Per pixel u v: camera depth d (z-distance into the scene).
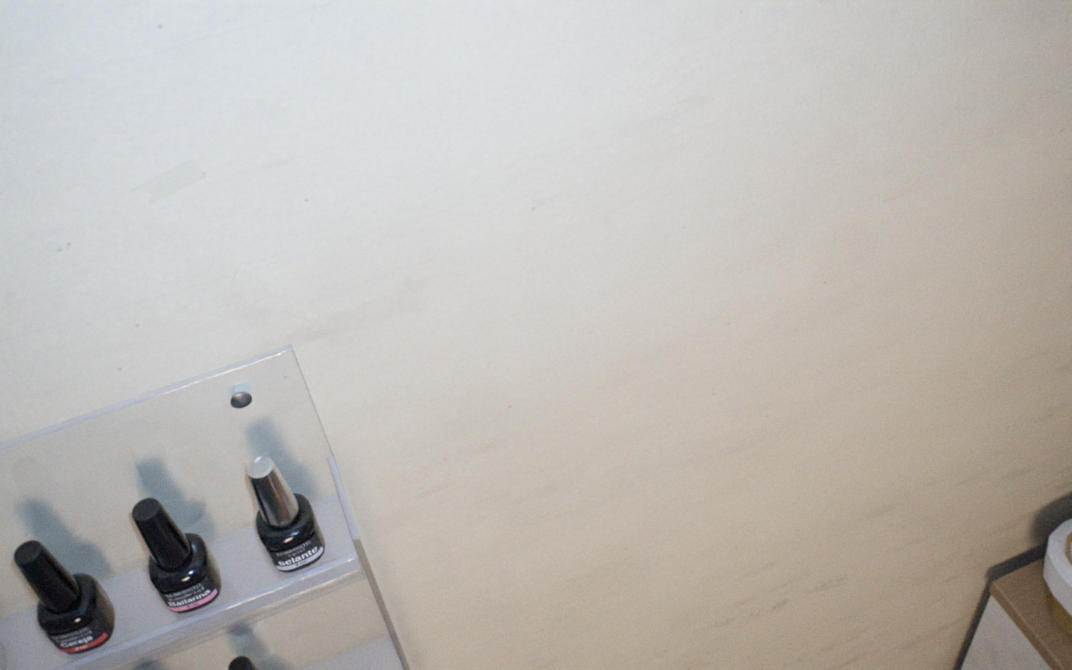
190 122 0.396
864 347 0.663
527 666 0.765
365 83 0.413
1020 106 0.570
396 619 0.662
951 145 0.569
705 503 0.713
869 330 0.653
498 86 0.436
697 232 0.538
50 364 0.442
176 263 0.433
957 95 0.545
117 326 0.442
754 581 0.813
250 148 0.412
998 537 0.937
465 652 0.719
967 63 0.533
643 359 0.588
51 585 0.470
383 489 0.576
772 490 0.735
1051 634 0.911
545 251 0.507
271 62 0.393
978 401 0.763
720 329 0.597
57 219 0.401
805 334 0.631
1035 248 0.663
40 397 0.451
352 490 0.567
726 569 0.784
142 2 0.361
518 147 0.461
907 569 0.907
